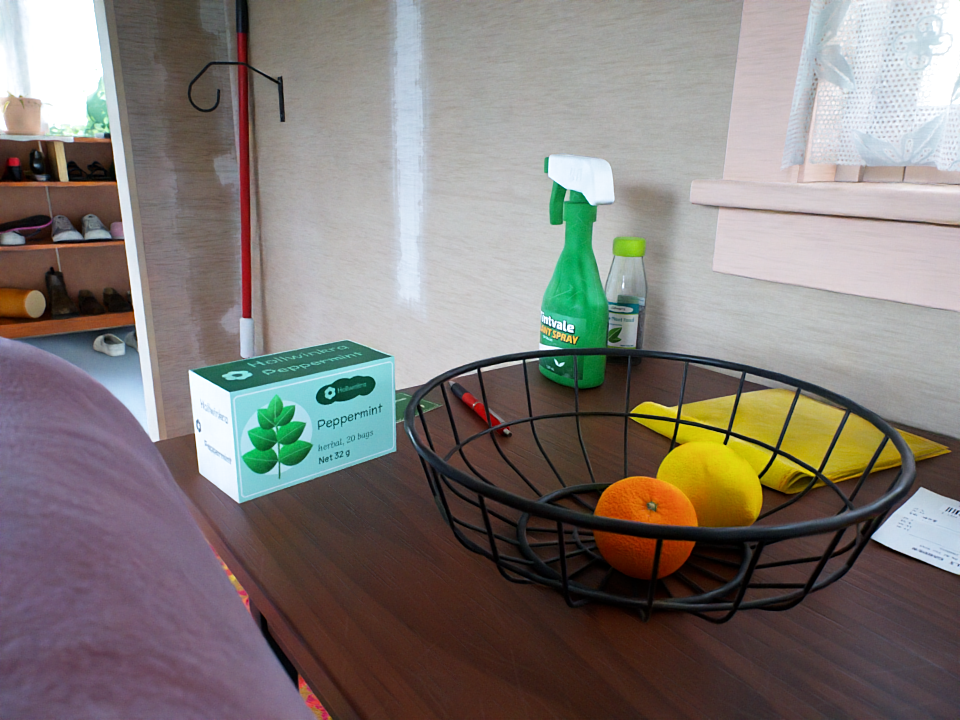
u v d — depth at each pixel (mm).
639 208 860
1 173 3411
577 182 681
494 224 1084
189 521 216
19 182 3216
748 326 770
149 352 1873
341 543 433
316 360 530
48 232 3579
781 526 291
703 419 626
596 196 661
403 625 361
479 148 1083
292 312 1765
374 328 1441
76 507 173
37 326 3386
